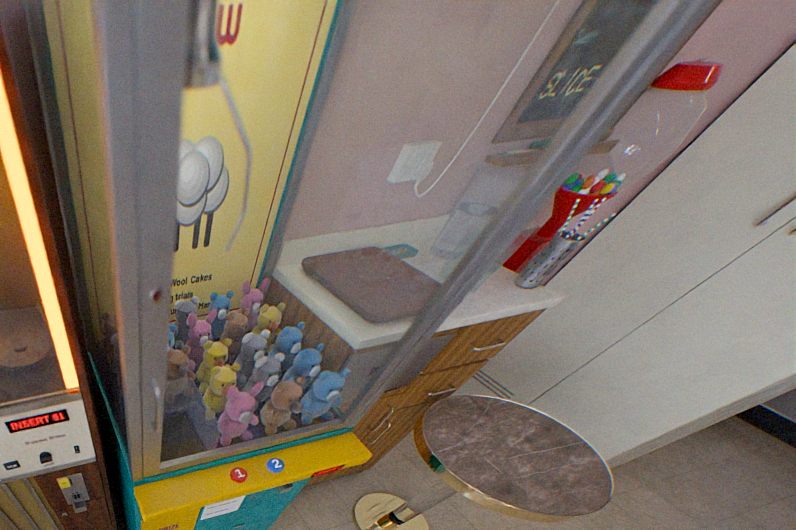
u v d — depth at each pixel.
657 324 1.262
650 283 1.254
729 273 1.105
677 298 1.208
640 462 1.769
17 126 0.448
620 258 1.303
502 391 1.768
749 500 1.627
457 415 1.153
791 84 0.950
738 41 0.905
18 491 0.878
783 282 1.029
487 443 1.081
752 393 1.130
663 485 1.687
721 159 1.070
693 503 1.627
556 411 1.589
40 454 0.765
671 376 1.262
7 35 0.575
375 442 1.448
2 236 0.781
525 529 1.575
